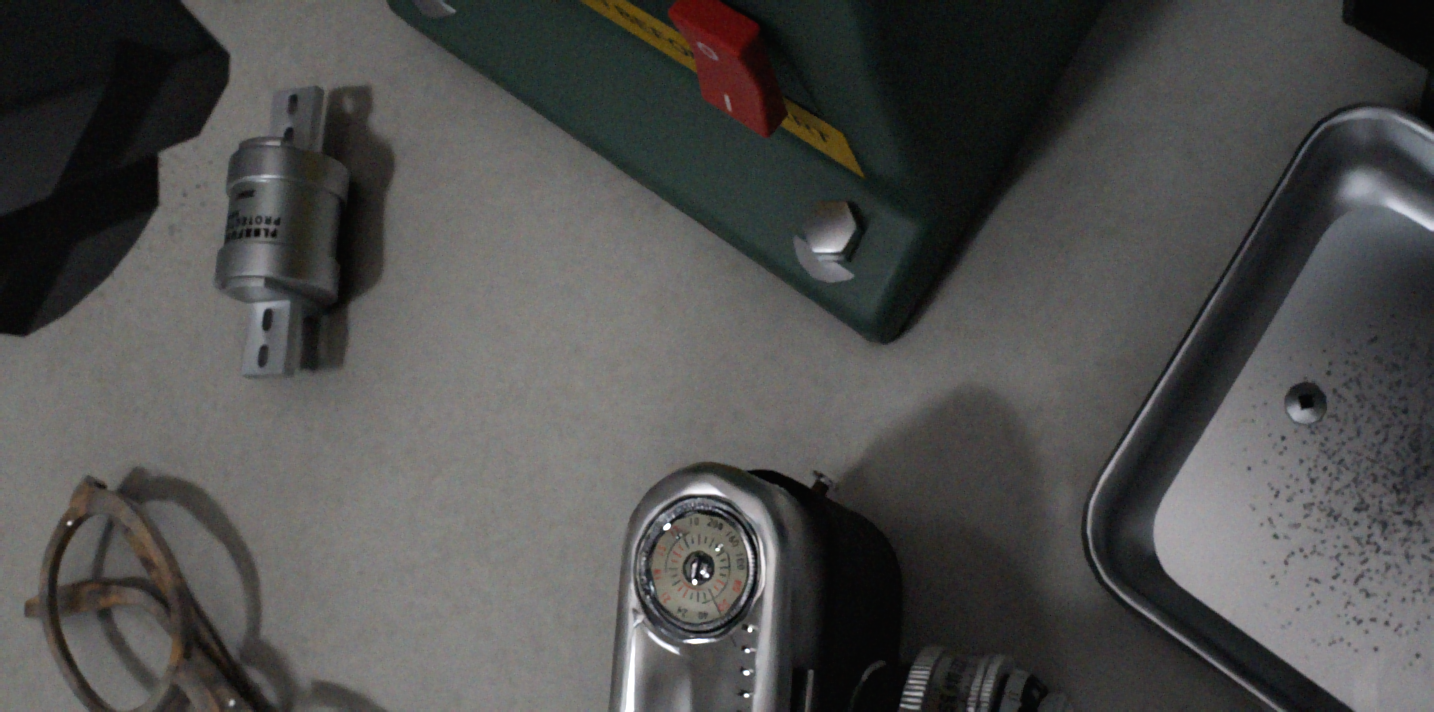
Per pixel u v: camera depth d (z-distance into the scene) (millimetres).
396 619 317
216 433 346
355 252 343
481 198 333
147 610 334
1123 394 271
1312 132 244
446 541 317
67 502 359
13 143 53
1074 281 279
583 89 310
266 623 329
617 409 309
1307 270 260
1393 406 249
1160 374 270
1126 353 273
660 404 305
